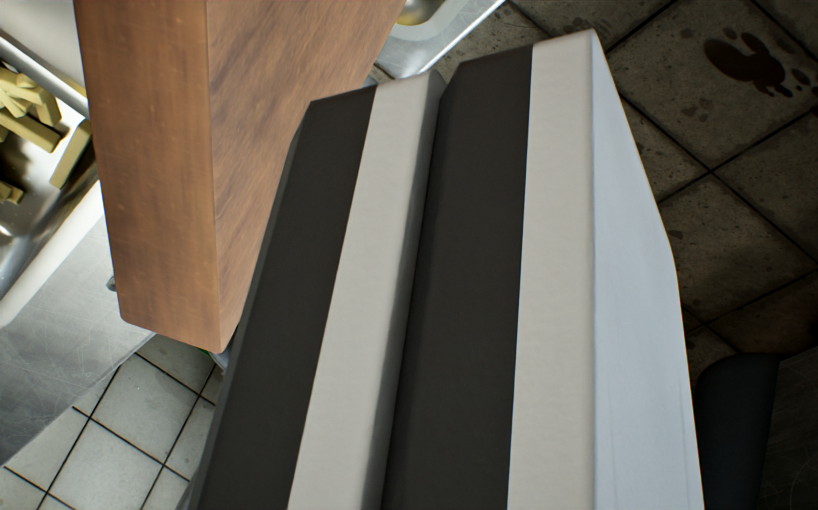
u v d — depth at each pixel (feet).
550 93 0.184
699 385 6.751
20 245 2.472
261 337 0.168
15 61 1.766
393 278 0.167
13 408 3.182
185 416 6.805
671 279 0.230
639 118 5.613
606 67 0.202
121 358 2.780
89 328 2.723
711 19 5.075
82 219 2.018
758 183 5.668
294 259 0.179
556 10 5.307
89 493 6.302
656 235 0.221
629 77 5.452
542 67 0.190
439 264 0.165
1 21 1.799
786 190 5.643
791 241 5.875
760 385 6.382
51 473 6.229
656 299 0.204
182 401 6.833
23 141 2.252
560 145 0.174
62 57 1.837
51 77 1.767
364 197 0.183
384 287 0.166
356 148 0.194
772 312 6.296
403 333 0.165
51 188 2.337
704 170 5.720
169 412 6.759
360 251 0.174
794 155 5.471
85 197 1.967
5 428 3.298
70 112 2.141
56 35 1.851
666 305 0.215
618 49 5.355
